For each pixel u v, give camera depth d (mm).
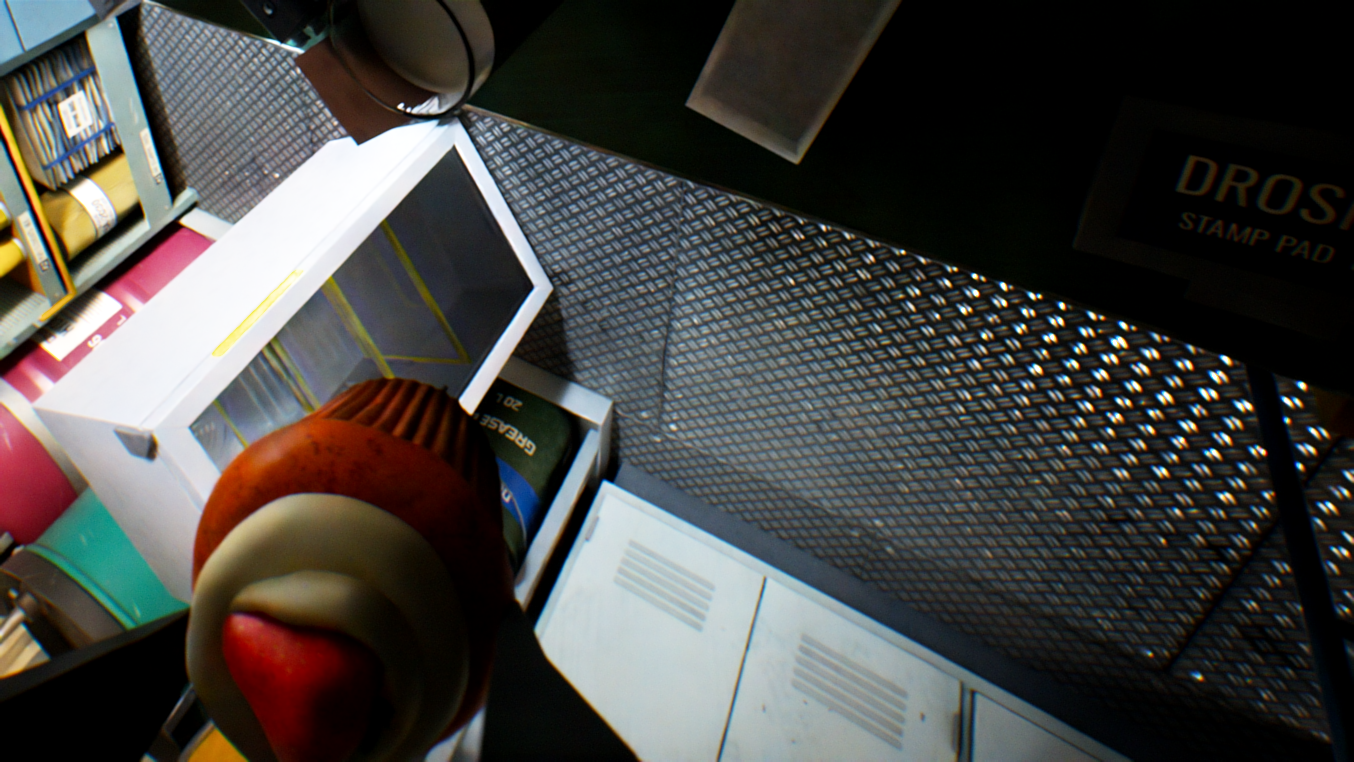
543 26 432
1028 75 323
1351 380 316
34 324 2245
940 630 1837
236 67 2241
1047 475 1536
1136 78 302
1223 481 1371
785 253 1604
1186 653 1562
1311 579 833
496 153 1883
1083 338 1377
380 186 1703
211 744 1623
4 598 2078
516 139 1830
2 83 2118
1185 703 1617
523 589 1854
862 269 1533
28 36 2033
